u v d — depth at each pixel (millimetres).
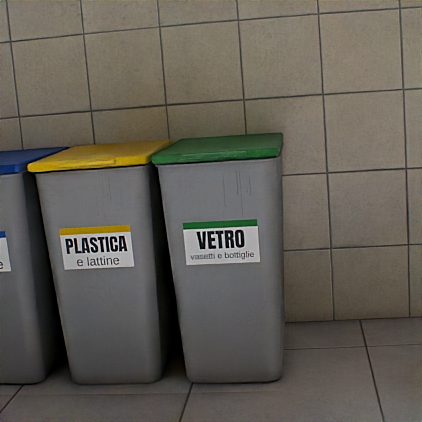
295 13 1345
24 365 1237
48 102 1431
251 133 1399
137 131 1423
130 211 1149
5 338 1229
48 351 1277
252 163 1104
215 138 1319
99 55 1402
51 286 1299
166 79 1396
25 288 1206
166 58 1388
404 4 1319
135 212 1149
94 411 1130
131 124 1421
